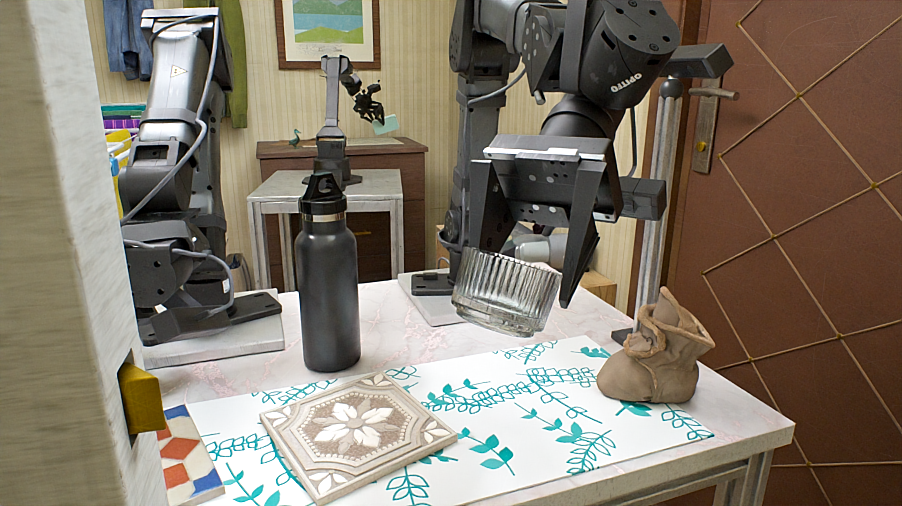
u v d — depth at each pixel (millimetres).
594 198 380
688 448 540
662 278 1327
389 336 769
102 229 162
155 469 197
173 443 524
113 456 160
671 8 1170
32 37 127
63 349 148
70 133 144
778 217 1007
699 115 1162
